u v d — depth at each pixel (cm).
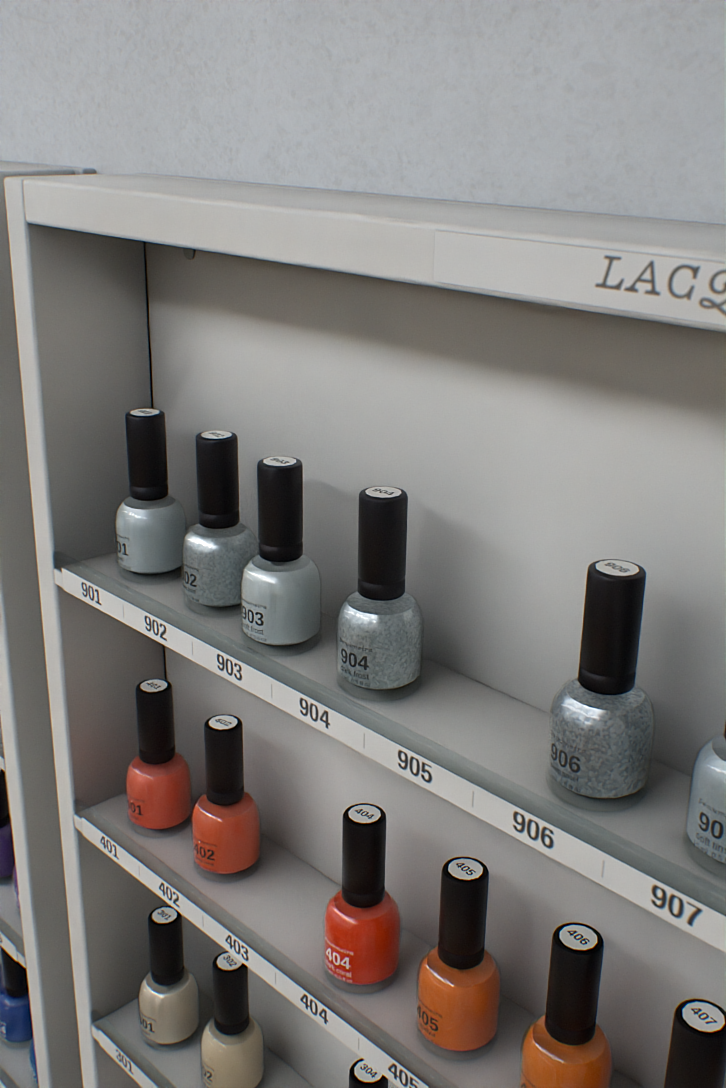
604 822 35.9
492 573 42.9
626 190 36.7
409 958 49.7
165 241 42.5
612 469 38.0
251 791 58.0
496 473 41.6
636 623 35.1
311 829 55.1
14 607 60.3
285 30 45.8
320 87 45.2
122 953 64.4
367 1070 51.4
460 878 42.6
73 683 57.3
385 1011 46.8
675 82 34.7
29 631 61.3
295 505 45.1
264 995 61.8
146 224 43.0
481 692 43.8
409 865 50.4
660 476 36.7
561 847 35.2
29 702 62.5
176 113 51.9
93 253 51.9
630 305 29.1
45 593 55.9
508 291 31.7
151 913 61.2
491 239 31.7
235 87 48.7
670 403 35.9
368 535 41.5
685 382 35.3
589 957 39.0
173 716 56.9
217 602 49.4
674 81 34.7
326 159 45.9
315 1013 47.2
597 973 39.4
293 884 54.3
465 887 42.4
